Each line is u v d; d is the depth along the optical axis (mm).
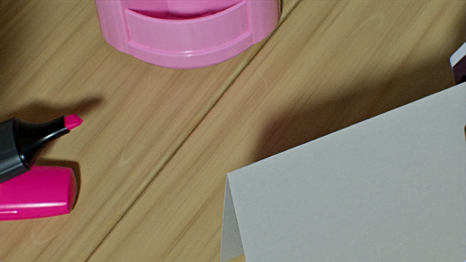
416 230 528
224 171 595
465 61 511
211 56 624
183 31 610
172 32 611
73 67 641
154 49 624
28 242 576
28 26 661
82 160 604
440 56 631
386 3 656
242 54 640
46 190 573
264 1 617
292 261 510
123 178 596
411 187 512
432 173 512
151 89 629
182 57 622
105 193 591
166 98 625
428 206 522
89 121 619
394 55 634
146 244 572
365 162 495
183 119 616
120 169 599
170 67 635
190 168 597
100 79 635
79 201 589
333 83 624
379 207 511
